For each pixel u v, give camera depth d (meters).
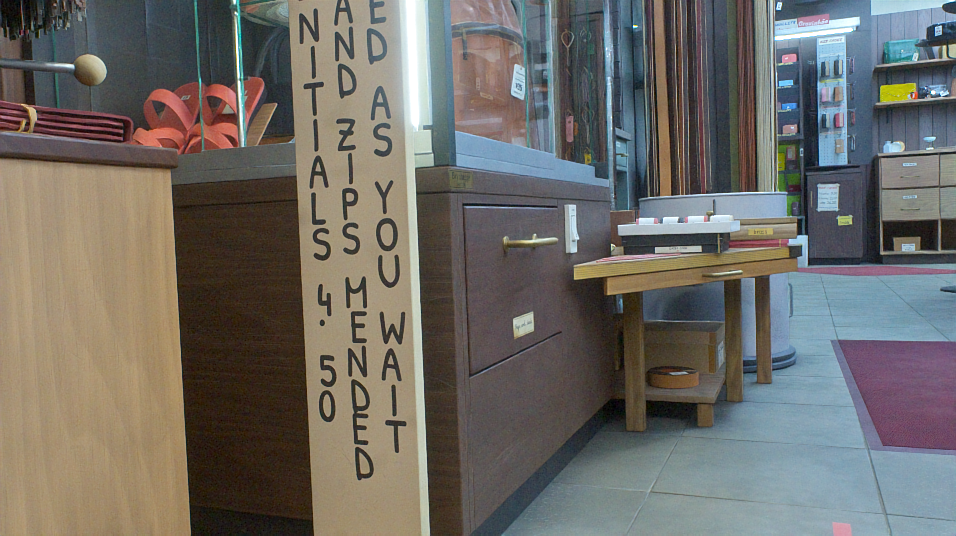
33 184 0.643
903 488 1.212
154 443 0.758
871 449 1.414
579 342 1.372
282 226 0.969
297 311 0.968
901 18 6.415
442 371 0.896
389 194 0.826
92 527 0.691
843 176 6.262
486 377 0.971
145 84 1.306
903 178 6.081
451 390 0.893
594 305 1.474
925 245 6.432
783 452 1.417
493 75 1.371
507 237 1.033
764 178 2.178
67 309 0.671
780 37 6.581
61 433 0.664
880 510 1.127
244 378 1.005
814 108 6.431
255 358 0.996
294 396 0.977
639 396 1.583
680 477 1.302
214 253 1.012
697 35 2.144
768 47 2.181
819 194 6.340
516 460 1.066
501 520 1.087
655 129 2.415
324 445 0.874
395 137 0.819
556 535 1.081
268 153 0.975
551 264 1.221
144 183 0.752
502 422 1.019
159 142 1.224
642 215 2.325
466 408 0.912
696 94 2.158
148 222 0.756
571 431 1.316
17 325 0.628
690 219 1.652
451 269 0.884
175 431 0.783
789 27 6.556
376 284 0.838
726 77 2.132
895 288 4.292
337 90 0.842
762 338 1.994
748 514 1.130
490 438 0.979
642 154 4.077
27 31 0.853
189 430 1.045
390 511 0.848
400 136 0.817
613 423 1.664
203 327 1.026
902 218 6.099
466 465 0.909
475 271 0.938
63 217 0.669
